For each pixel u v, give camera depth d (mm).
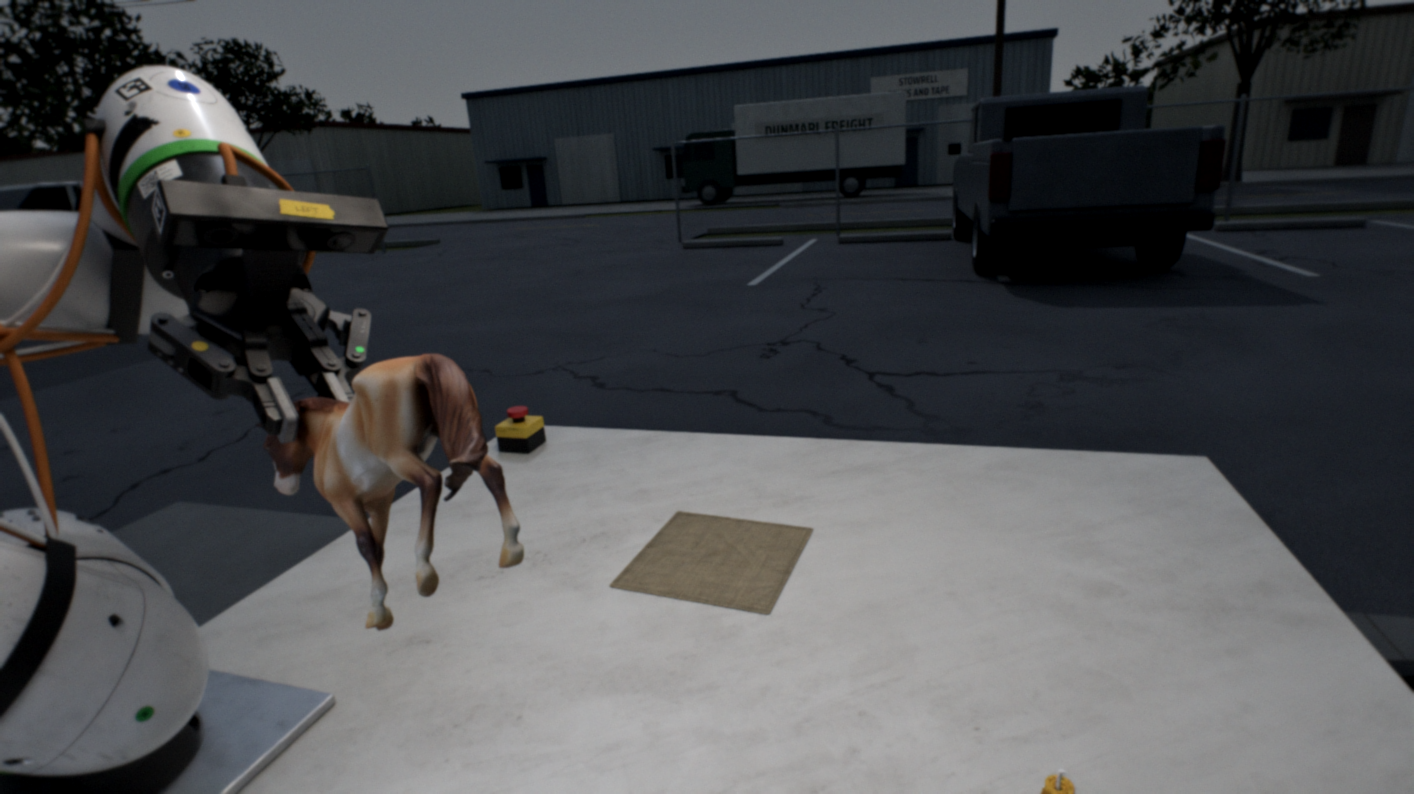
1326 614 765
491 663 778
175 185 397
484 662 781
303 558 2678
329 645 827
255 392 430
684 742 653
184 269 466
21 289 526
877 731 651
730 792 597
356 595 927
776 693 706
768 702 695
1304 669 688
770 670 739
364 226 468
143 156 490
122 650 450
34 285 531
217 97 565
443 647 811
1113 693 676
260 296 463
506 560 340
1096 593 829
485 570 967
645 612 852
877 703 684
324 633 851
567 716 694
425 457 403
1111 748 614
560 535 1049
